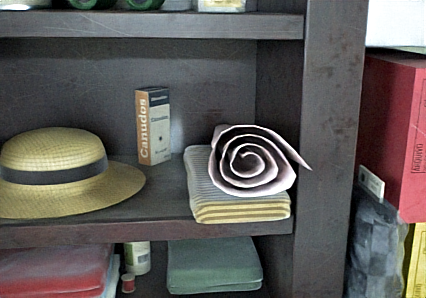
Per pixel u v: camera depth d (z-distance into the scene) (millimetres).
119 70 1019
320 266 805
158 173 954
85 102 1029
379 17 774
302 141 733
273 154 776
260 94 1022
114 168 930
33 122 1026
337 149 745
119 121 1052
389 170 823
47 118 1028
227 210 721
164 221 747
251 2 1016
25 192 785
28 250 893
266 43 946
